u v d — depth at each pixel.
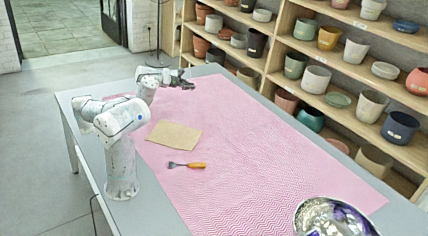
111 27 4.471
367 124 1.825
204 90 2.204
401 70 1.811
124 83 2.167
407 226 1.385
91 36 4.586
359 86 2.075
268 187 1.492
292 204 1.422
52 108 3.022
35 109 2.980
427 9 1.646
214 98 2.127
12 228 1.938
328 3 1.880
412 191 1.871
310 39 2.052
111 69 3.807
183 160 1.580
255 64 2.369
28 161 2.419
